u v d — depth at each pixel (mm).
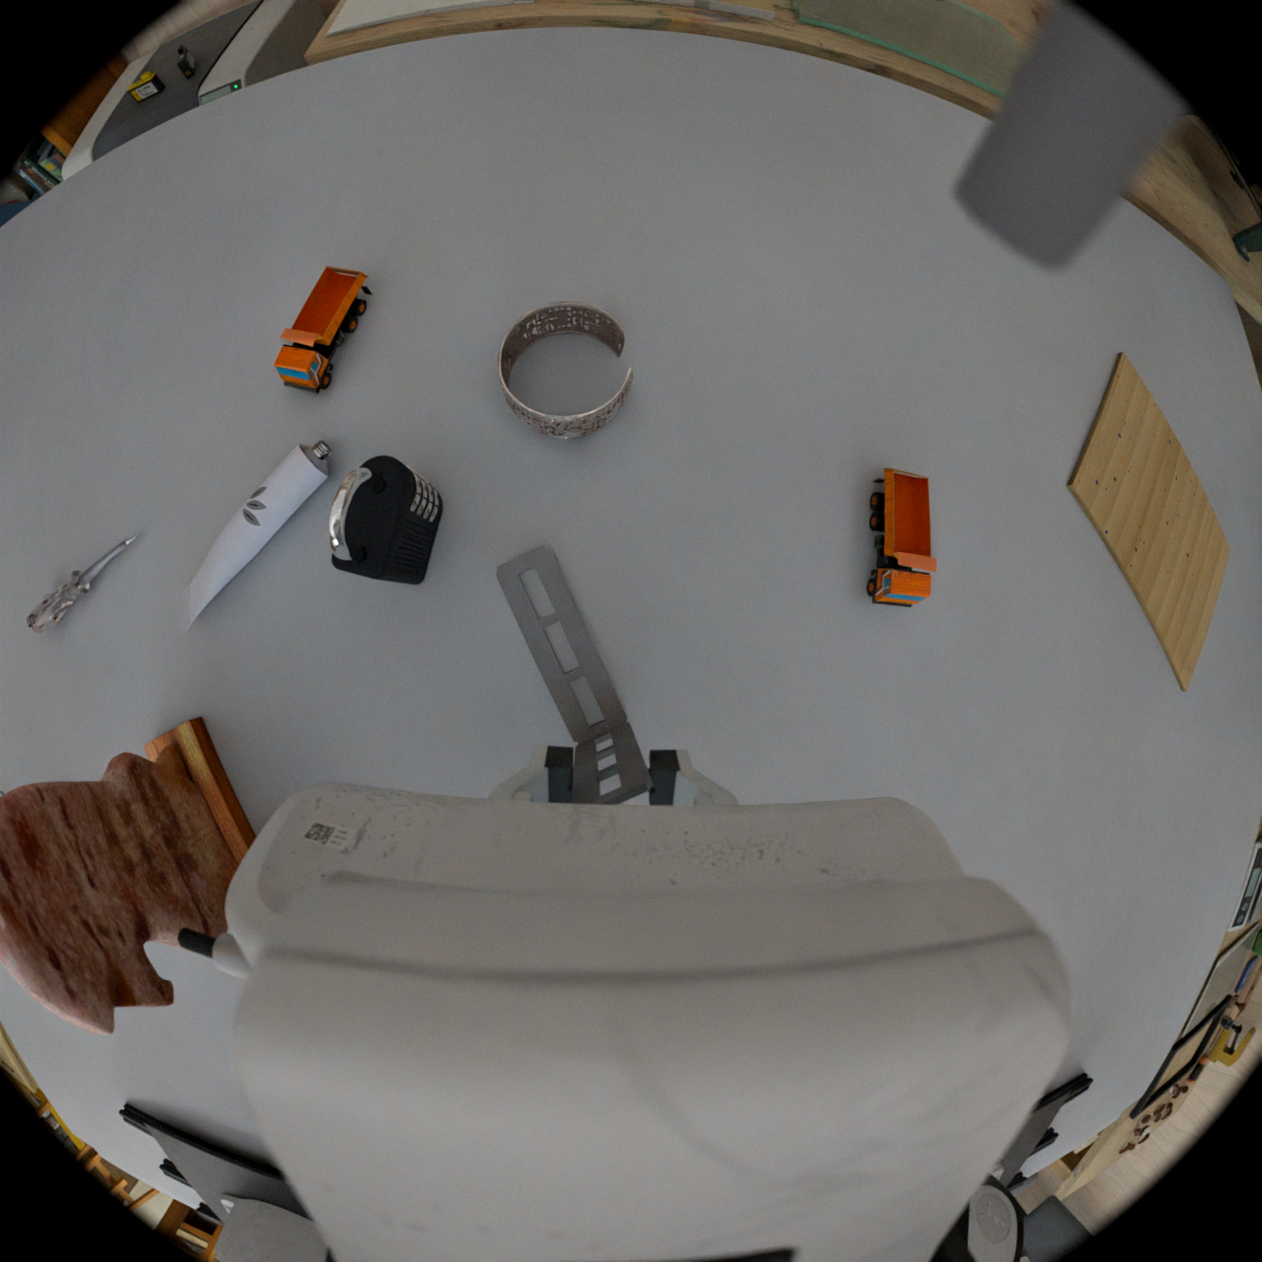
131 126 331
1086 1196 696
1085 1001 325
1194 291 316
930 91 310
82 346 239
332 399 262
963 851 300
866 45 290
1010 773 300
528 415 271
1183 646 309
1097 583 303
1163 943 335
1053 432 296
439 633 271
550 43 259
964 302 288
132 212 235
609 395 273
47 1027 243
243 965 93
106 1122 248
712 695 283
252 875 100
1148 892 325
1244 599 328
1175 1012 355
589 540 275
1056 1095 309
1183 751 321
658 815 149
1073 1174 552
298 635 265
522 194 265
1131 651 309
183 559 257
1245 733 335
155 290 244
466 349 267
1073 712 304
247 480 259
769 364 279
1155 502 301
